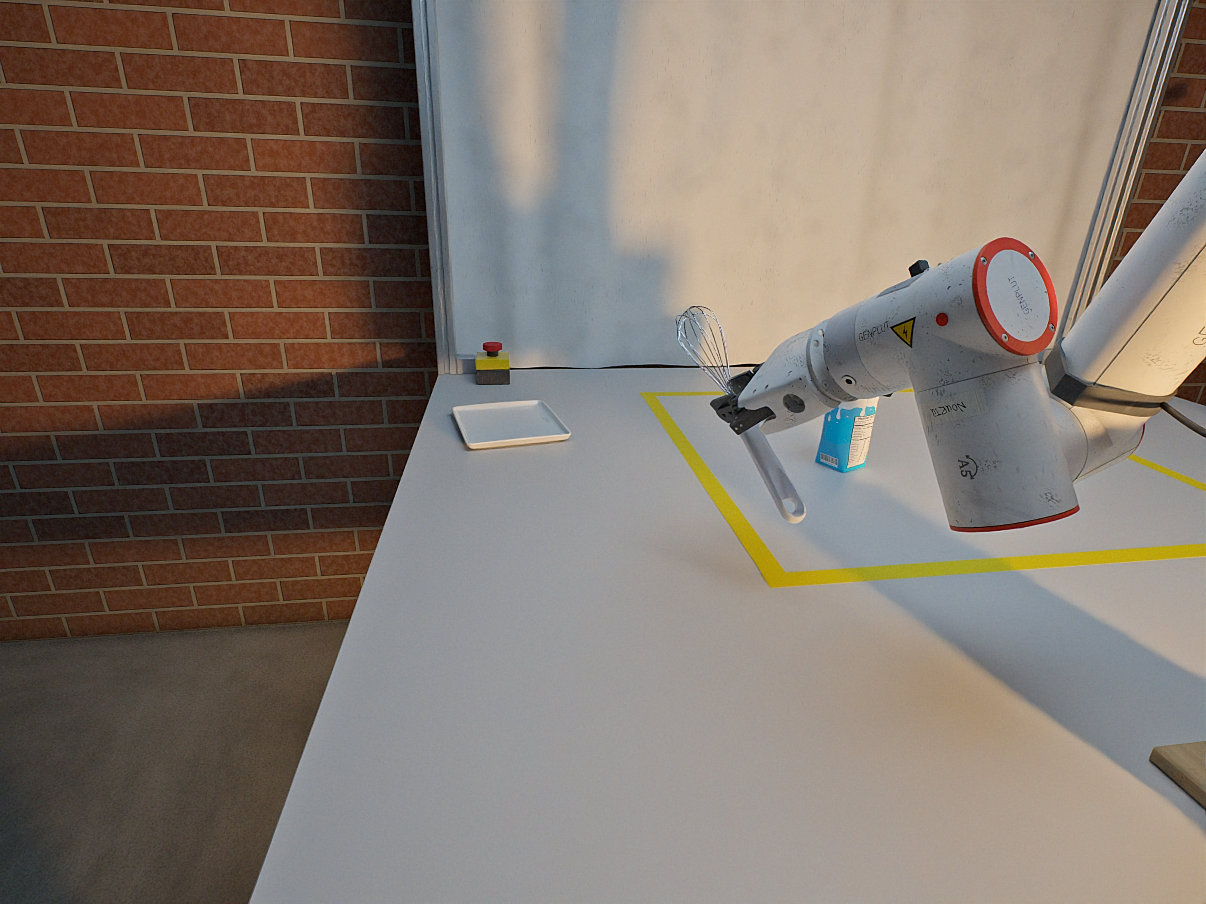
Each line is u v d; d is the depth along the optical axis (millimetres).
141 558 1720
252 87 1367
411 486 868
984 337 410
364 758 452
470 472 916
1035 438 415
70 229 1415
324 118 1407
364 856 386
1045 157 1459
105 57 1312
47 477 1606
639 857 390
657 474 927
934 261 1508
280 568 1789
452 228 1336
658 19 1258
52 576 1702
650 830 407
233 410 1611
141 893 1148
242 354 1564
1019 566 717
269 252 1489
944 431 441
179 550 1727
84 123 1347
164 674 1659
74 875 1174
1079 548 759
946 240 1497
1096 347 447
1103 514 845
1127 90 1437
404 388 1653
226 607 1810
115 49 1309
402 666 540
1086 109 1436
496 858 387
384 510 1770
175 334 1526
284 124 1400
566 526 775
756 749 469
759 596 650
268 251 1488
